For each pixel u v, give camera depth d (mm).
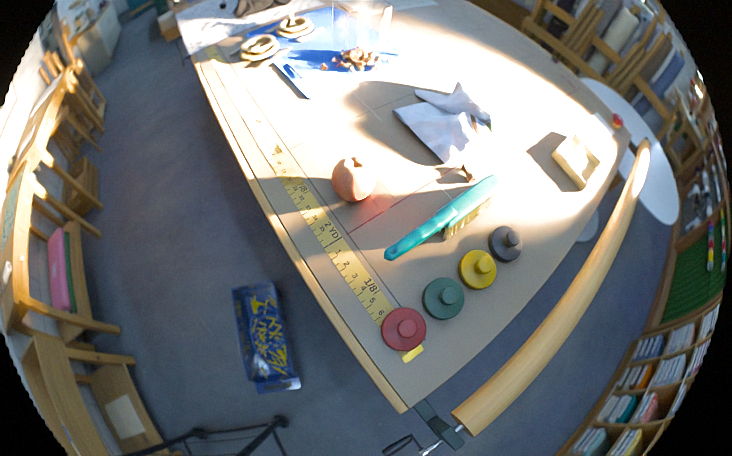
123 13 4023
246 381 1126
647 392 594
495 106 666
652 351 805
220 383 1108
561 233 508
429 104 642
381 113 628
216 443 954
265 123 611
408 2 968
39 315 699
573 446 802
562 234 507
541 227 513
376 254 484
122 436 757
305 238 493
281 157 567
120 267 1322
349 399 1116
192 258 1380
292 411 1077
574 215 529
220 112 632
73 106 1511
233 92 665
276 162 562
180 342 1177
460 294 437
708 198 861
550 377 1118
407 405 375
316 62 713
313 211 515
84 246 1358
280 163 561
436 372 399
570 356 1159
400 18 877
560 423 978
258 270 1370
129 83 2182
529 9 2368
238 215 1498
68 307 825
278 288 1287
